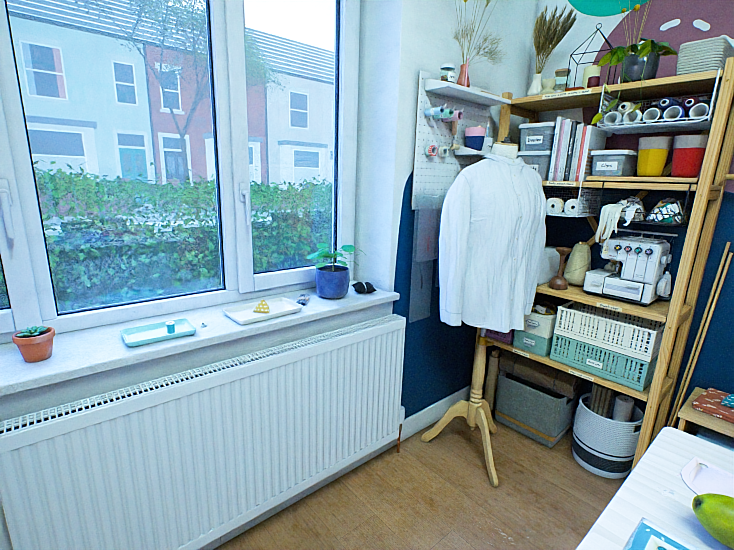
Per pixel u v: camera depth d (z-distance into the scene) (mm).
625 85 1542
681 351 1757
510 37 1990
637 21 1769
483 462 1936
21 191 1096
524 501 1705
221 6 1329
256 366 1301
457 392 2347
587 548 486
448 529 1556
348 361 1576
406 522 1582
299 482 1538
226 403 1258
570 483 1815
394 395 1824
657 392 1599
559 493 1754
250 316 1415
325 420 1567
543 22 1841
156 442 1141
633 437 1785
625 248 1666
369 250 1854
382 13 1591
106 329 1268
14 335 1020
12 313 1125
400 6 1516
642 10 1749
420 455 1973
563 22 1802
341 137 1741
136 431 1093
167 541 1228
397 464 1905
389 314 1825
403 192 1720
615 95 1674
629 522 526
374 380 1710
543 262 1952
